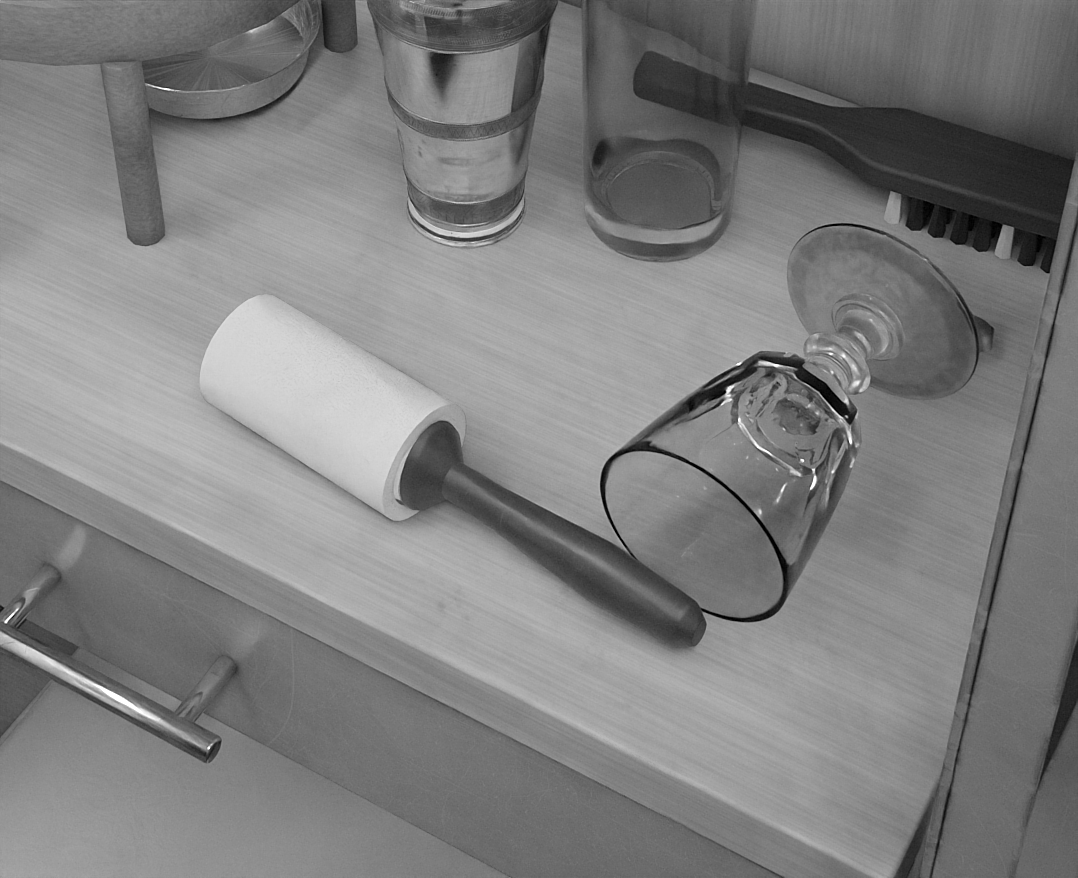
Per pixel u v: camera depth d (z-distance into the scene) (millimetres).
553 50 1128
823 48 1088
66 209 1041
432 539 891
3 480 952
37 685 1530
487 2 906
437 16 911
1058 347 594
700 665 844
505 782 884
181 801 1431
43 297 997
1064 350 594
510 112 963
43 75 1117
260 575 884
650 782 820
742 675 840
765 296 993
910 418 937
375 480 870
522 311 987
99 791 1438
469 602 867
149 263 1013
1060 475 622
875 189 1046
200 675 970
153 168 998
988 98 1052
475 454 924
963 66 1049
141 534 916
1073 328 587
